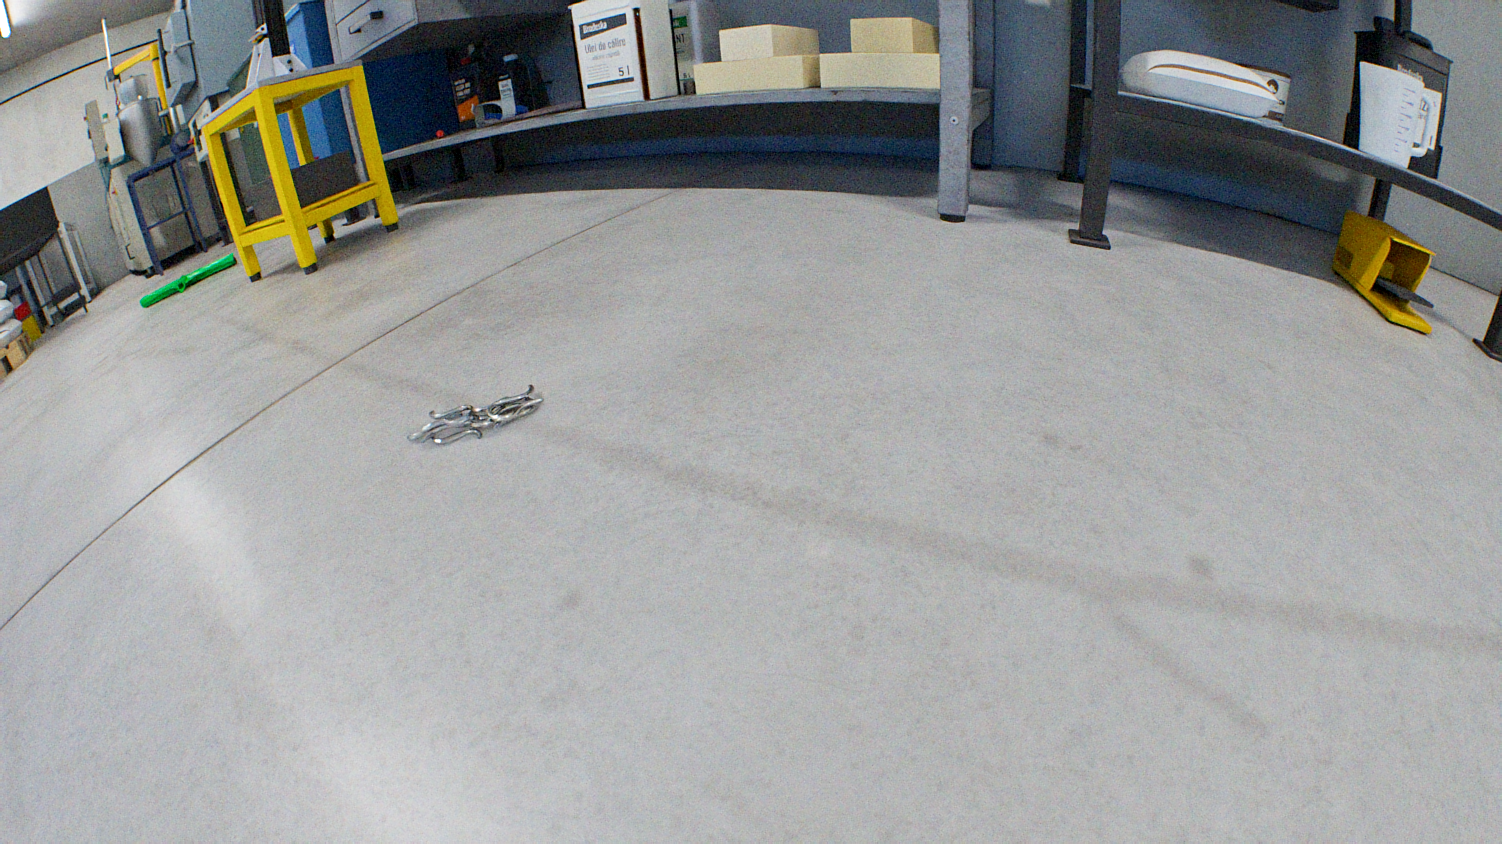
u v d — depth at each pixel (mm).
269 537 322
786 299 585
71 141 2556
